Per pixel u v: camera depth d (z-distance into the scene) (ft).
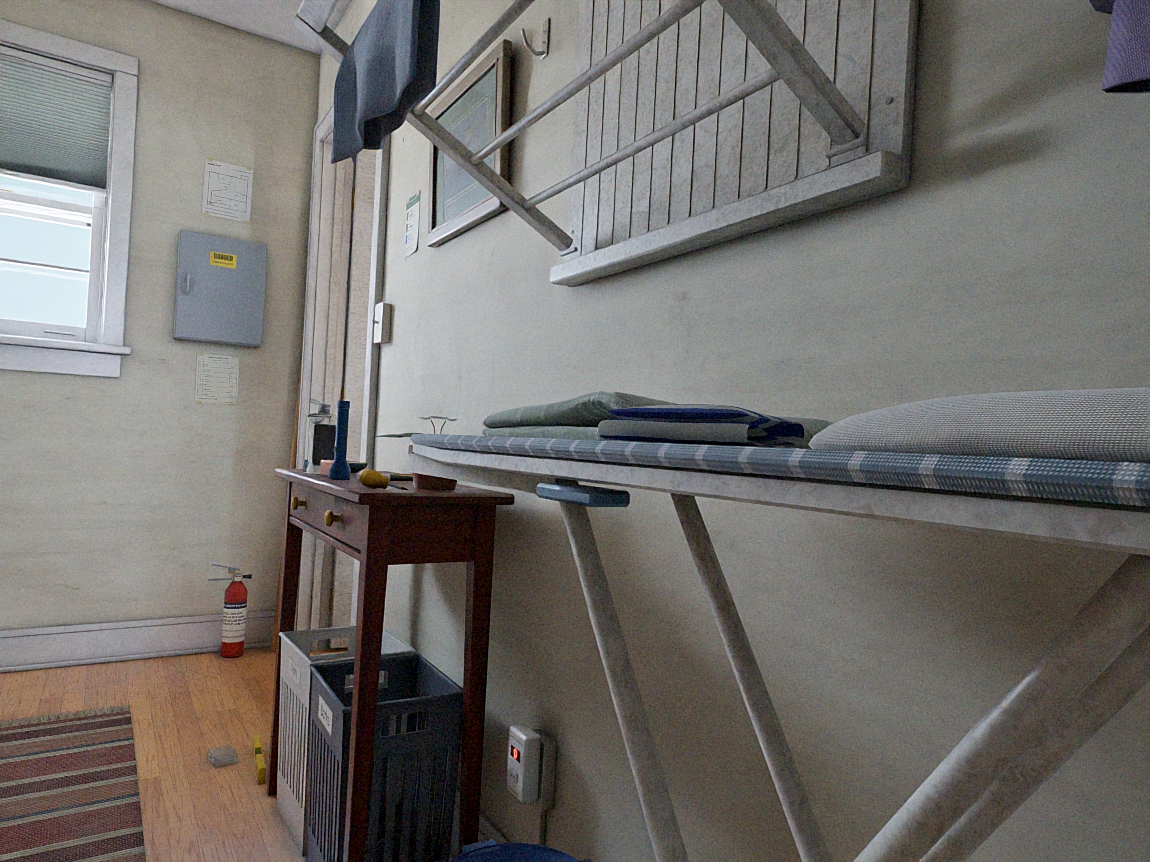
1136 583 1.076
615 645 2.000
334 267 10.033
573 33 4.476
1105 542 0.737
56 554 8.941
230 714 7.660
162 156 9.461
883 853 1.390
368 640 4.169
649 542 3.591
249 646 9.942
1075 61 2.097
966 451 0.862
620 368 3.874
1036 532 0.790
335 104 3.497
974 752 1.258
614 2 4.025
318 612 9.973
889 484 0.929
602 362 4.021
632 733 1.892
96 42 9.106
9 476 8.707
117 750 6.689
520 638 4.639
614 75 3.986
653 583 3.548
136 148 9.318
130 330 9.297
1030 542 2.122
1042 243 2.139
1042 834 2.064
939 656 2.331
